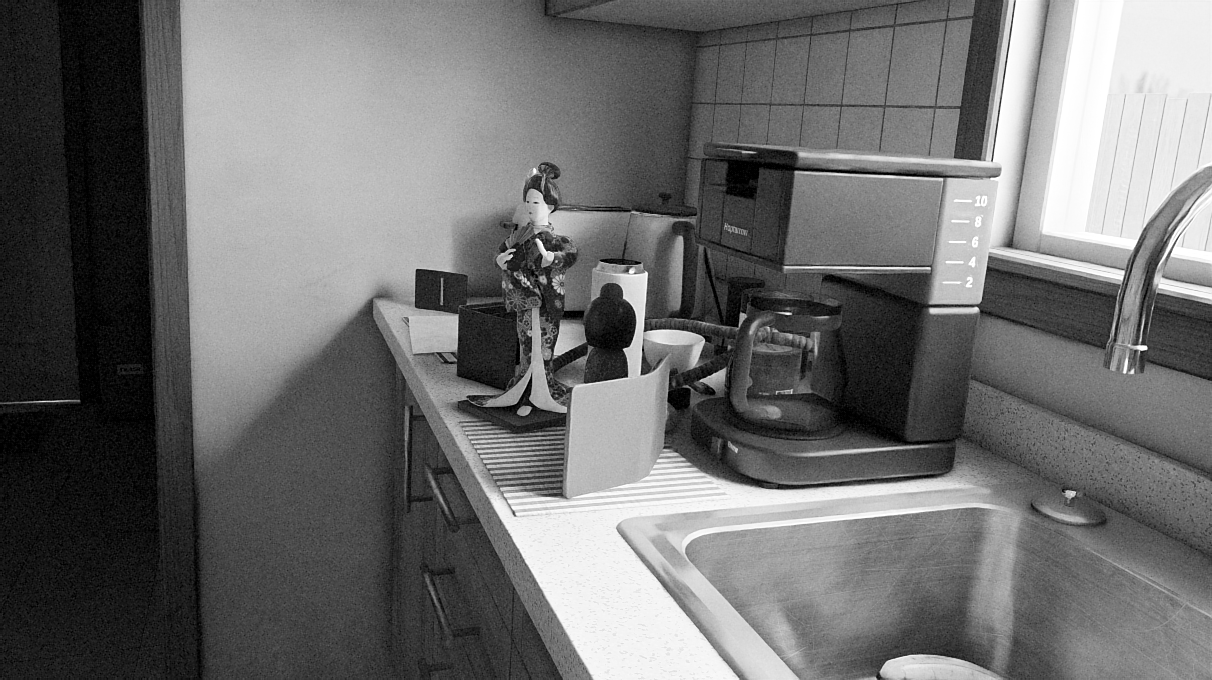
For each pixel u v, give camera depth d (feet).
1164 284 3.022
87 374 12.630
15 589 7.952
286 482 5.926
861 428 3.415
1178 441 2.999
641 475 3.136
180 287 5.425
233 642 6.033
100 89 12.005
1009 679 3.103
